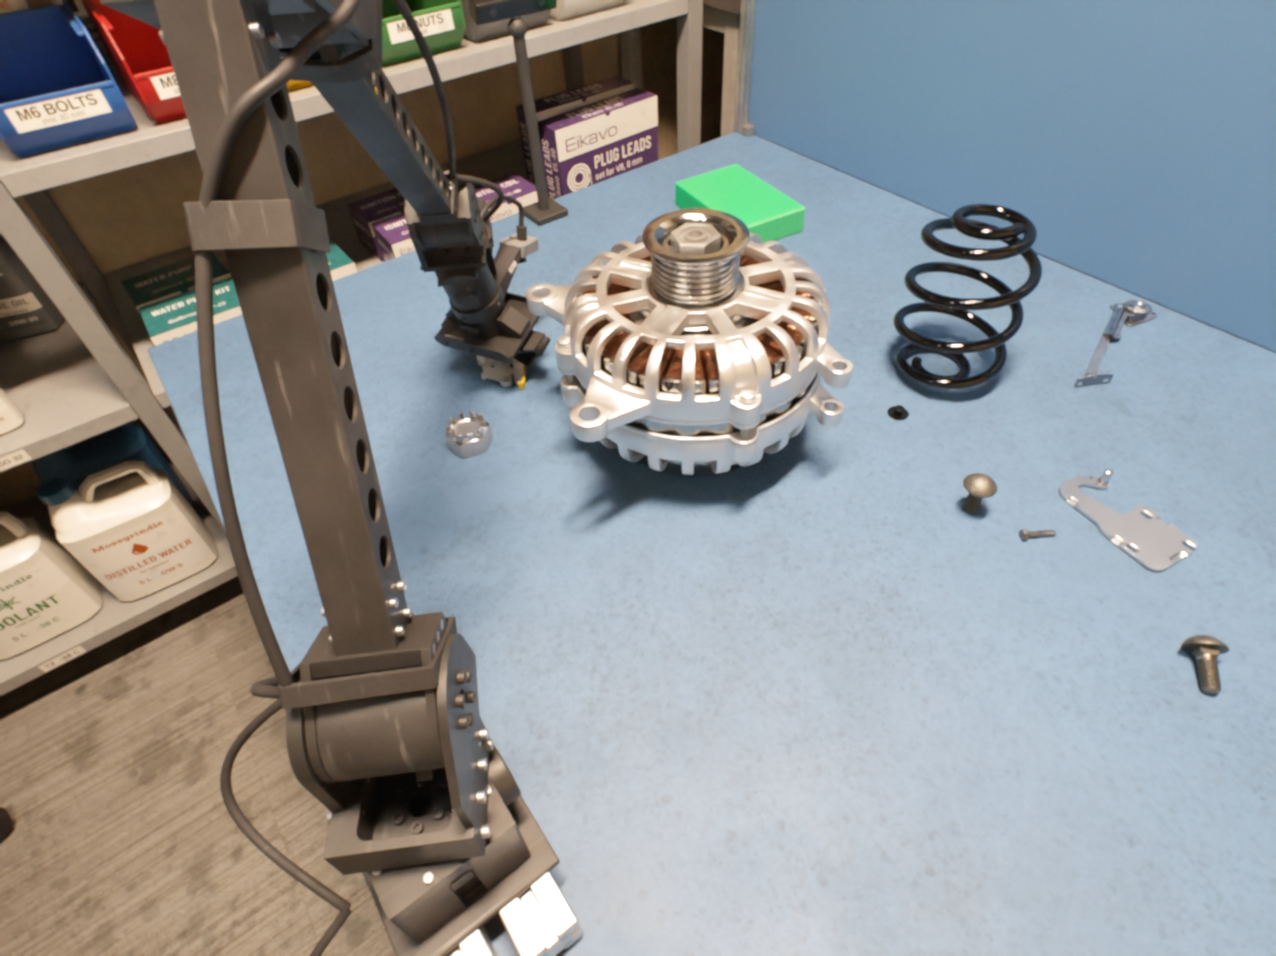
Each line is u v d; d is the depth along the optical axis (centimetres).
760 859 52.3
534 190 146.4
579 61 180.3
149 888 117.8
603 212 122.8
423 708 37.7
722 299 68.5
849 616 65.9
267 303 31.7
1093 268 101.3
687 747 58.2
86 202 140.4
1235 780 54.6
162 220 149.5
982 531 71.8
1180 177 88.2
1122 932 48.4
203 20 28.1
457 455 83.1
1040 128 98.5
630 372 65.5
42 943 113.3
